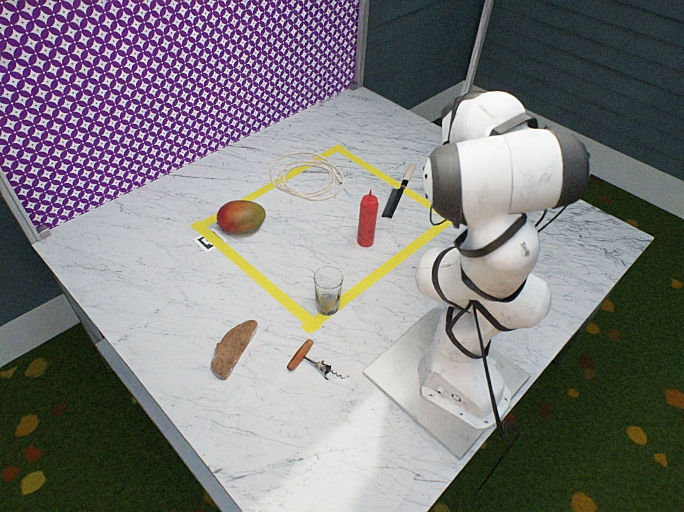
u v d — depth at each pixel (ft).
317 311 4.430
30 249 6.062
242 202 4.911
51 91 4.313
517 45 9.848
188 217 5.199
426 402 3.818
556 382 6.815
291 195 5.494
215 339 4.197
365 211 4.643
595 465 6.070
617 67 8.738
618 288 8.002
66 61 4.268
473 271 2.471
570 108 9.690
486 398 3.615
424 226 5.226
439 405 3.774
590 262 4.950
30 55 4.054
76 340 7.015
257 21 5.411
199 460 5.210
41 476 5.776
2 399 6.394
